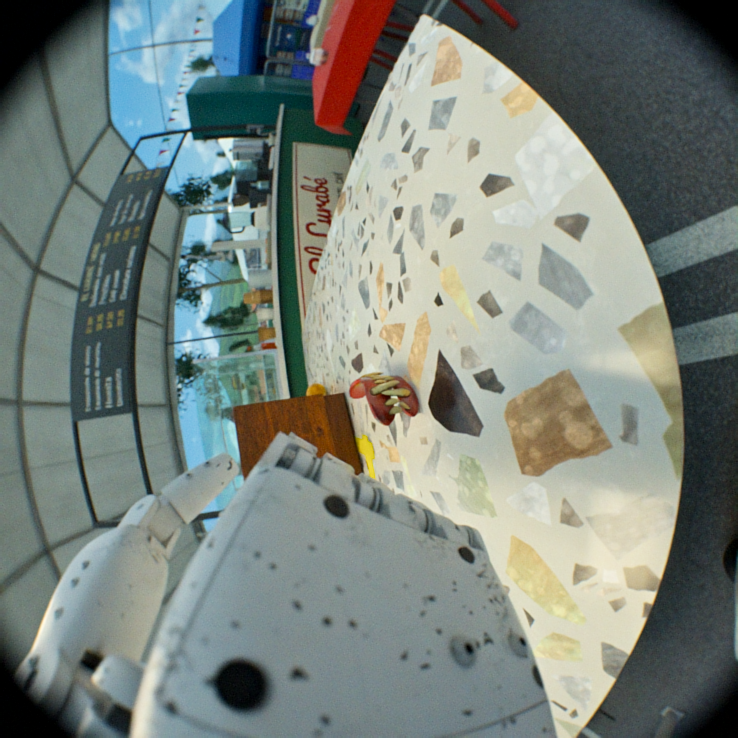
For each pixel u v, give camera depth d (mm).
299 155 1346
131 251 1004
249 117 1522
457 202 101
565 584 65
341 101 640
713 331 258
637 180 327
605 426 58
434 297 134
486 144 74
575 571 62
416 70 88
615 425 54
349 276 268
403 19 716
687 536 279
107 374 899
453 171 96
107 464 1440
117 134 1069
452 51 60
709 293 251
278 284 1186
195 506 56
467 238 101
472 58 55
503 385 98
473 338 111
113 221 926
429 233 126
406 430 190
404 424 192
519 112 54
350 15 265
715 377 263
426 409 159
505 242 83
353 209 229
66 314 1099
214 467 66
